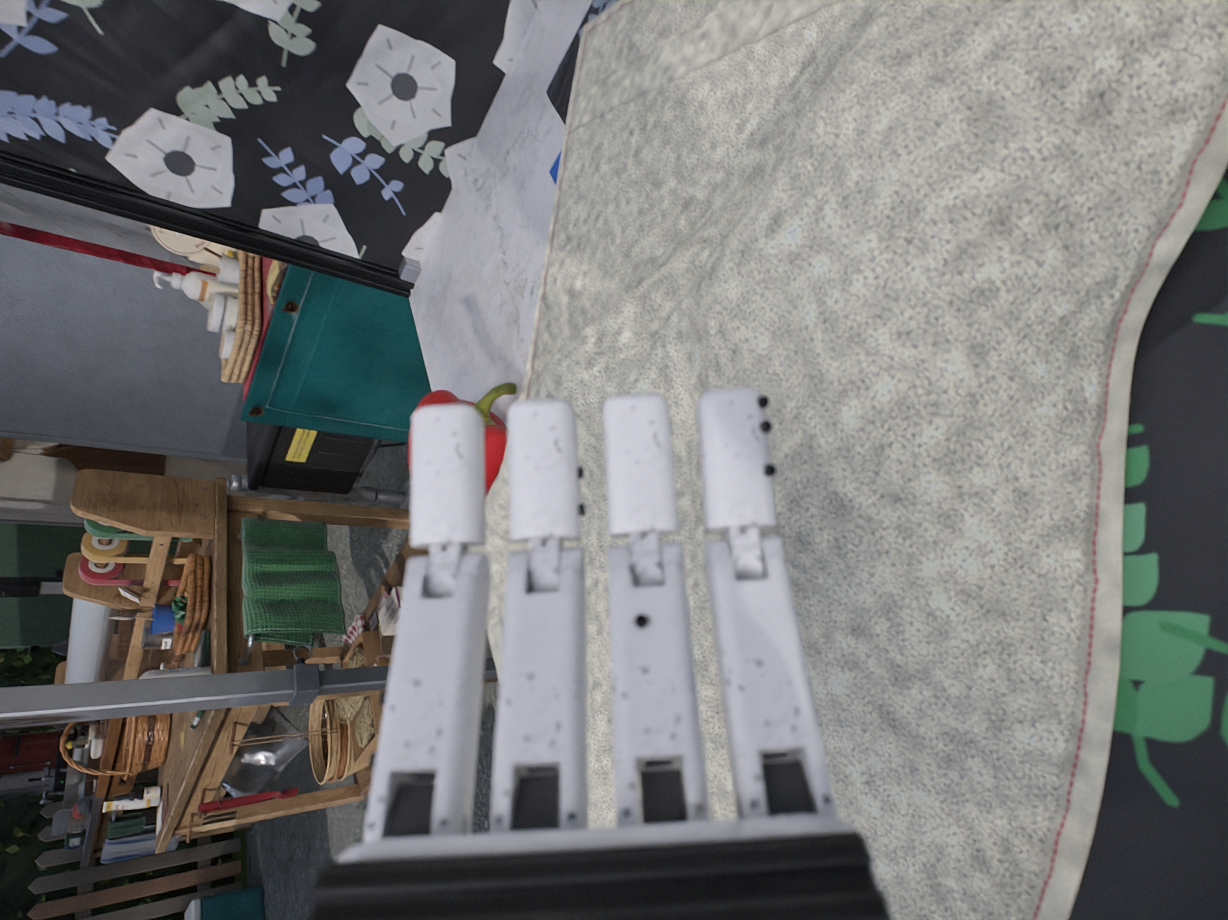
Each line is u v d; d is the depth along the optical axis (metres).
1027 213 0.173
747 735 0.105
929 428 0.196
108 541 1.355
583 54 0.486
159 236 1.373
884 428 0.201
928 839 0.230
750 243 0.238
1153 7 0.158
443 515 0.127
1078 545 0.198
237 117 0.551
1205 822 0.176
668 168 0.391
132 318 3.536
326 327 1.137
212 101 0.535
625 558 0.126
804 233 0.216
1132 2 0.160
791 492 0.226
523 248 0.532
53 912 3.416
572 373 0.350
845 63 0.218
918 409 0.195
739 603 0.118
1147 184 0.168
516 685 0.111
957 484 0.199
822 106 0.216
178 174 0.568
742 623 0.116
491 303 0.566
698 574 0.326
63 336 3.468
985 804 0.216
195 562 1.319
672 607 0.118
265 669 3.000
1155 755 0.187
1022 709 0.207
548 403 0.131
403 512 1.720
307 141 0.586
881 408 0.200
